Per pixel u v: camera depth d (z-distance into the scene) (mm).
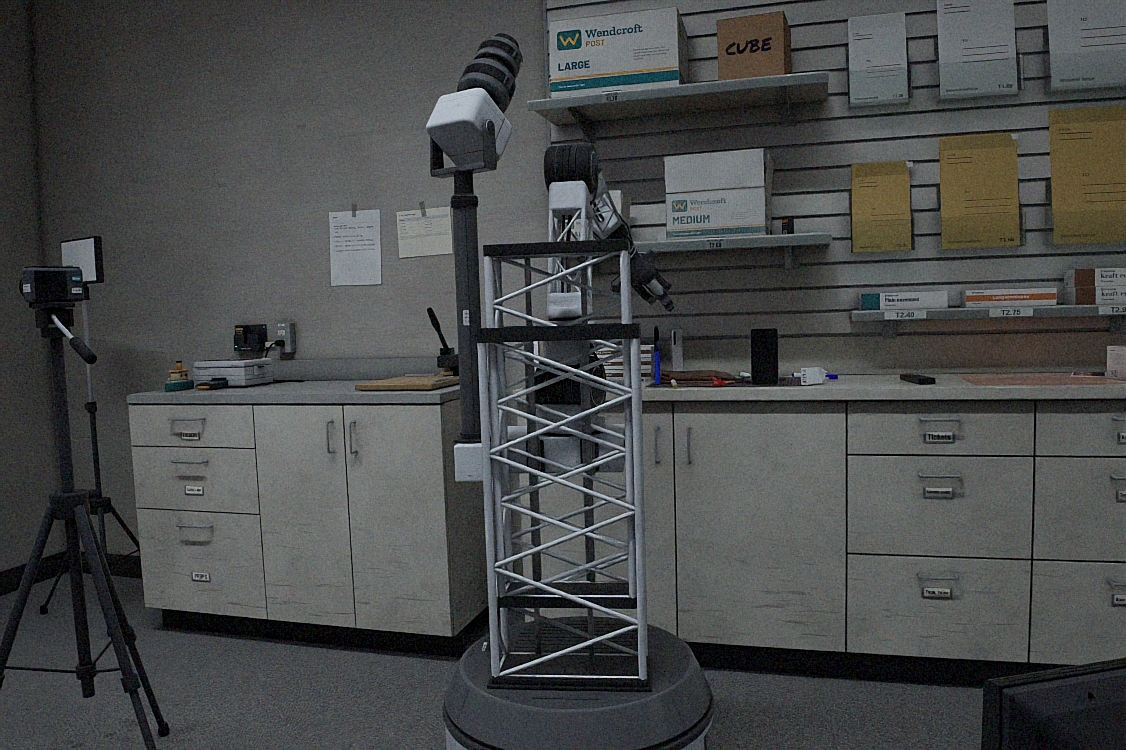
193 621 2980
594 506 1836
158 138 3398
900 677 2391
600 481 1831
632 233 2862
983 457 2218
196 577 2859
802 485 2359
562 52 2578
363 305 3193
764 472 2385
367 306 3189
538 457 1844
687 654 1914
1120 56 2360
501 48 1845
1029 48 2470
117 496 3615
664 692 1728
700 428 2426
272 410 2713
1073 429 2149
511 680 1771
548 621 1877
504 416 1842
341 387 2878
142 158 3429
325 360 3241
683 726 1720
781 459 2369
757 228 2487
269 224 3281
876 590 2325
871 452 2298
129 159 3448
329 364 3237
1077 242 2426
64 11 3487
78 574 1842
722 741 2100
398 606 2643
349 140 3153
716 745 2081
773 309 2752
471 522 2761
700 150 2774
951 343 2606
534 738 1653
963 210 2517
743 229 2500
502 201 3003
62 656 2748
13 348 3478
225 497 2795
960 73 2487
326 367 3242
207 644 2843
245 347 3314
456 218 1792
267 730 2224
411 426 2576
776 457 2372
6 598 3362
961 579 2258
